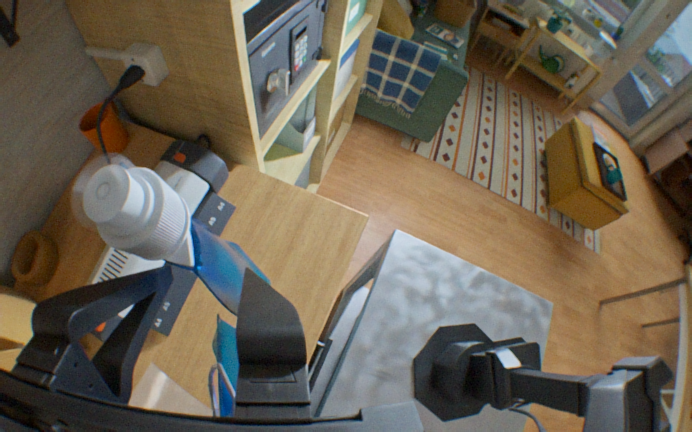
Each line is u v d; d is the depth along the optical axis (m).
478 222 1.527
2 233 0.316
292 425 0.060
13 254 0.334
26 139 0.316
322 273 0.453
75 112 0.406
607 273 1.544
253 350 0.071
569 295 1.439
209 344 0.392
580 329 1.366
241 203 0.478
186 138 0.550
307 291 0.440
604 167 1.299
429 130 1.485
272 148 1.017
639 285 1.559
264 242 0.459
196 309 0.408
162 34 0.294
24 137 0.310
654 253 1.722
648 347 1.370
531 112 2.000
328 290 0.445
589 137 1.391
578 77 1.759
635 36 1.307
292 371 0.072
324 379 1.024
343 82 1.141
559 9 1.421
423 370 0.506
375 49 1.131
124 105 0.508
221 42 0.289
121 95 0.473
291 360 0.073
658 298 1.550
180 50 0.317
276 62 0.481
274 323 0.079
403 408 0.065
